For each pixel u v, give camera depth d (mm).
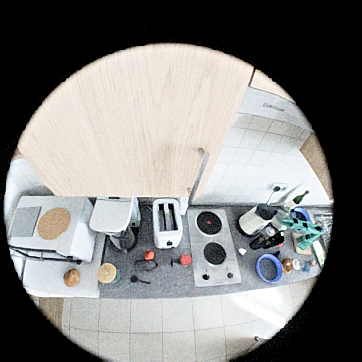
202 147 288
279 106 220
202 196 1009
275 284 818
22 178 755
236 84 187
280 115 235
